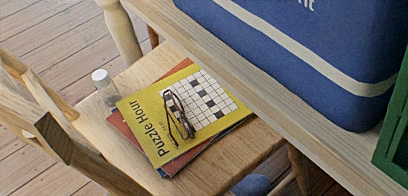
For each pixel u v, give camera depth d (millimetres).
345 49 431
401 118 412
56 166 1340
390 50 415
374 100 472
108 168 535
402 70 371
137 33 1727
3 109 404
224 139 876
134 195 609
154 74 992
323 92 508
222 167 835
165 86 942
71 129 690
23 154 1369
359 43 412
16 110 398
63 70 1600
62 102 863
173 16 675
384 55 418
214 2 572
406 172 462
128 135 866
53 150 422
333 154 515
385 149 464
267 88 579
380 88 457
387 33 391
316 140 527
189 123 873
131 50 1124
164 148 841
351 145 520
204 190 804
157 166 815
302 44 482
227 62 610
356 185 518
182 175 824
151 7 690
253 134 884
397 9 373
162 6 691
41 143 426
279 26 493
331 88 490
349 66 441
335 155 513
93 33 1728
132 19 1781
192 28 657
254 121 905
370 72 434
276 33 507
